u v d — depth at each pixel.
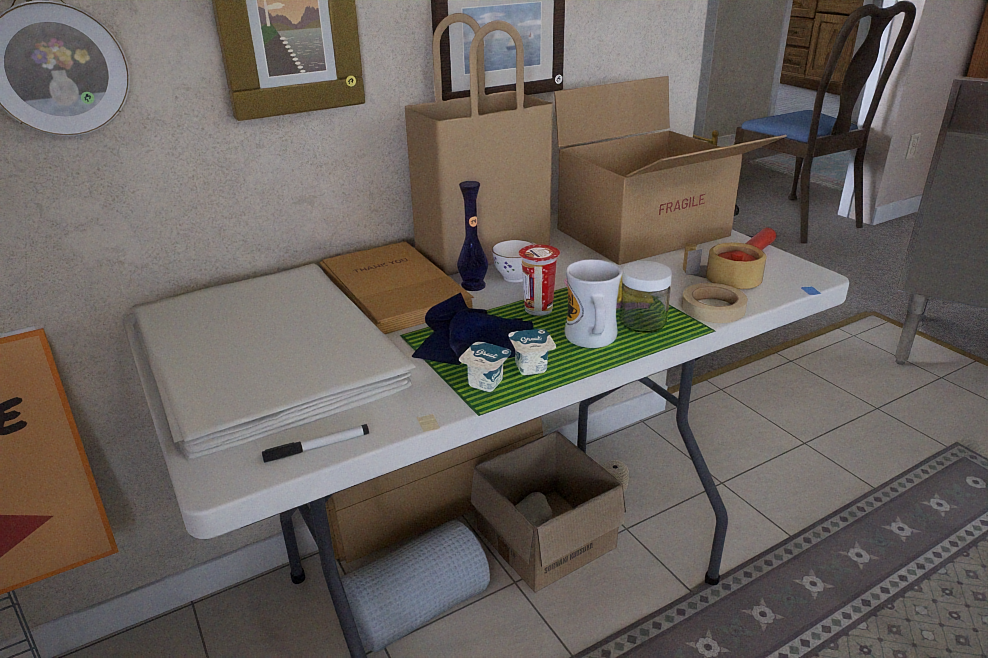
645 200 1.440
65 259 1.274
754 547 1.802
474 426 1.050
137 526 1.557
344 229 1.515
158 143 1.273
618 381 1.170
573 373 1.132
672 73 1.782
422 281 1.367
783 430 2.205
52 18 1.115
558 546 1.641
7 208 1.199
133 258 1.330
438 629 1.613
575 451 1.840
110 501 1.502
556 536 1.630
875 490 1.962
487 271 1.467
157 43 1.210
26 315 1.279
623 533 1.852
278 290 1.332
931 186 2.212
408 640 1.590
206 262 1.400
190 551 1.649
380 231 1.559
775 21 4.589
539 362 1.115
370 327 1.205
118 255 1.315
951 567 1.728
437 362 1.168
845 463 2.069
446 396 1.086
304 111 1.347
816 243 3.435
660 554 1.789
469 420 1.041
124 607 1.609
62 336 1.324
